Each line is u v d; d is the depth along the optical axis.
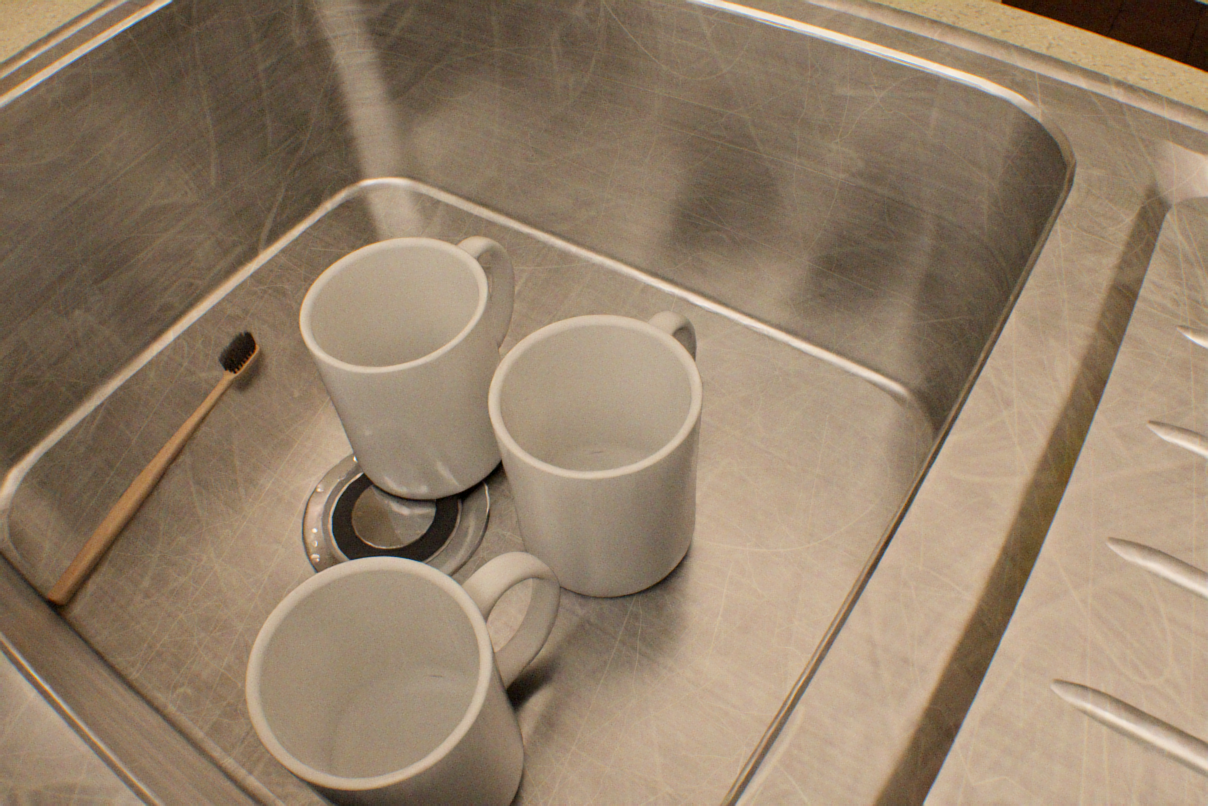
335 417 0.483
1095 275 0.278
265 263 0.566
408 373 0.374
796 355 0.494
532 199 0.553
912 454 0.449
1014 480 0.231
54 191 0.437
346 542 0.433
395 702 0.374
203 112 0.495
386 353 0.464
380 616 0.343
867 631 0.208
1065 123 0.331
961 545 0.221
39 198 0.431
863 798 0.184
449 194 0.593
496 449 0.444
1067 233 0.291
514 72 0.495
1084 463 0.241
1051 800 0.185
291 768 0.272
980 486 0.231
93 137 0.444
